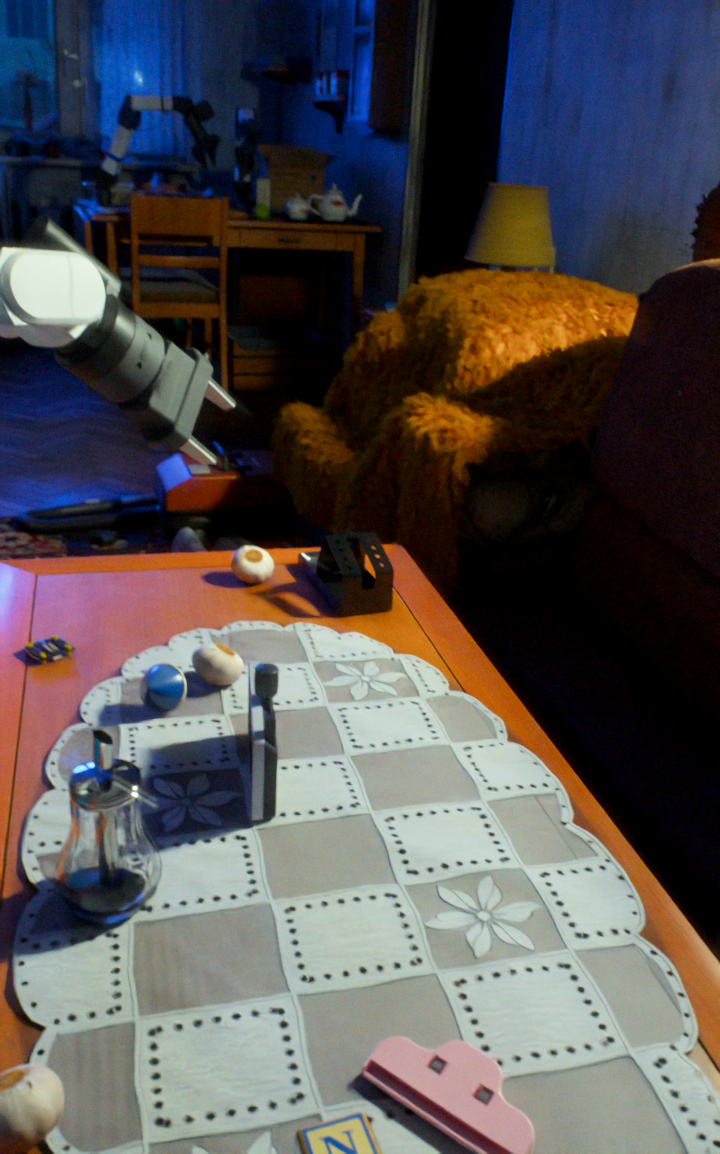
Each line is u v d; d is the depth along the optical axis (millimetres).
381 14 3834
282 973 726
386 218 4253
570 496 1672
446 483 1579
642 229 2537
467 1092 621
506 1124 603
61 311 897
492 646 1542
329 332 5167
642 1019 709
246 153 3951
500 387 1784
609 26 2597
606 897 818
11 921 757
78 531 2822
